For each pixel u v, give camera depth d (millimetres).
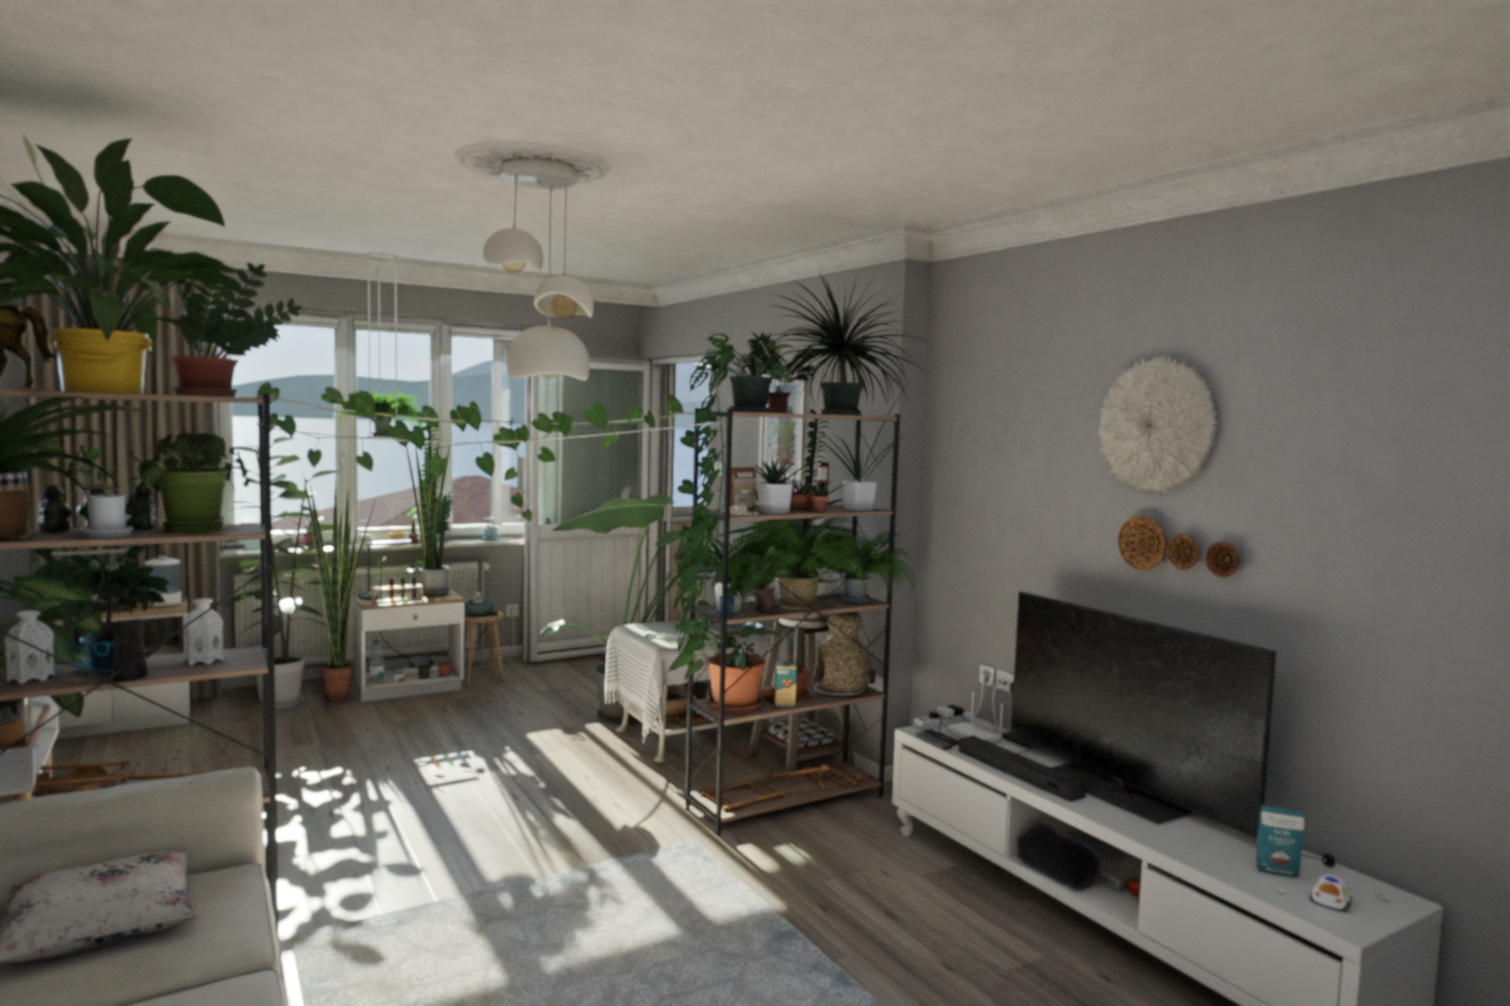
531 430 6445
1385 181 2794
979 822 3644
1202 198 3265
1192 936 2869
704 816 4197
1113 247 3619
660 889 3525
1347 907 2637
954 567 4415
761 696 4329
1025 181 3471
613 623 6913
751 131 2955
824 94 2595
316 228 4836
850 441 4827
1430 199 2694
